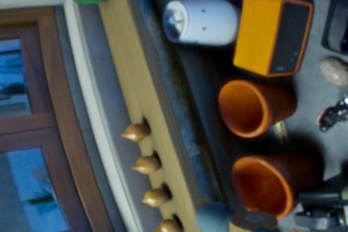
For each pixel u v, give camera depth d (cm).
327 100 42.4
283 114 45.5
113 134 57.9
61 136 68.4
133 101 54.4
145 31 46.9
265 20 39.0
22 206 940.5
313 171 43.8
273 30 38.3
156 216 57.0
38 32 75.9
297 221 33.6
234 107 52.4
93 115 67.0
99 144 68.7
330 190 32.6
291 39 40.7
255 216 8.7
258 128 44.1
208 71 61.8
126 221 65.0
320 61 41.8
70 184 68.5
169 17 51.3
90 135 71.1
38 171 1000.6
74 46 71.3
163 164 48.5
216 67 63.0
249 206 47.8
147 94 47.6
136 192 56.7
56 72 71.4
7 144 64.6
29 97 71.9
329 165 44.3
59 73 71.7
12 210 920.4
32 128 68.2
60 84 71.1
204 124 58.0
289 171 41.0
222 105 51.6
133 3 47.4
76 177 67.1
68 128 69.3
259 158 43.1
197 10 47.4
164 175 49.3
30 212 946.1
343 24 22.8
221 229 8.7
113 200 69.2
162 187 51.5
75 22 65.1
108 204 68.4
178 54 60.1
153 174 54.1
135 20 46.7
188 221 44.9
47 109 70.8
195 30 48.7
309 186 42.0
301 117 47.9
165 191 48.5
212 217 9.3
